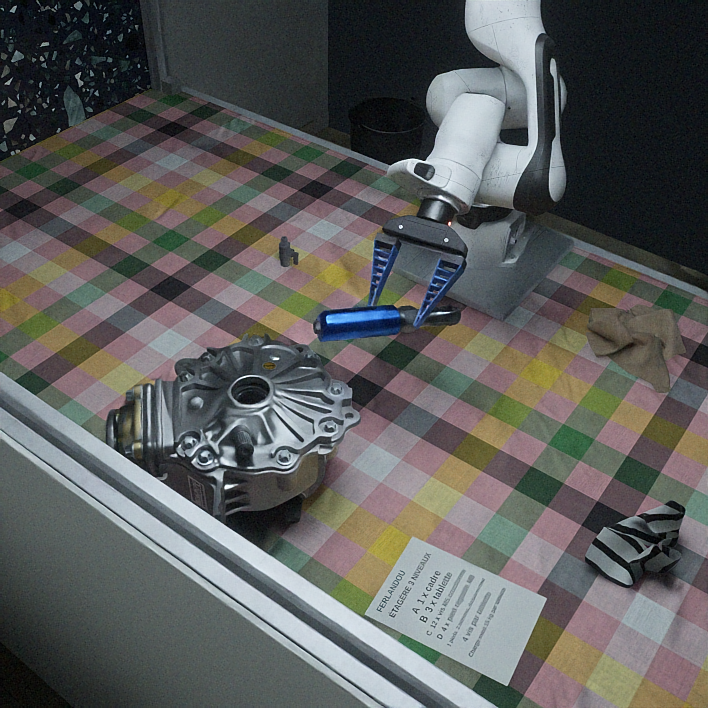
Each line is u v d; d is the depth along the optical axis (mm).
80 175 1985
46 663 1008
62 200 1906
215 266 1738
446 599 1186
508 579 1213
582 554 1247
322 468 1205
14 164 2017
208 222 1853
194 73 2896
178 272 1720
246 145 2102
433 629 1152
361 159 2069
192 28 2800
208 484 1143
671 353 1548
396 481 1340
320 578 1208
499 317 1626
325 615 534
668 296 1699
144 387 1216
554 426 1433
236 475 1143
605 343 1580
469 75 1494
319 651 516
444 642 1138
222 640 579
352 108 3232
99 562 652
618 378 1522
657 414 1458
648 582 1213
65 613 810
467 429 1424
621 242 3086
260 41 3095
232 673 605
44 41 1984
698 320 1646
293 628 527
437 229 1231
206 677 648
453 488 1332
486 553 1245
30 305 1635
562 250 1775
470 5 1246
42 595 827
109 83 2197
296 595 544
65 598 778
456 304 1665
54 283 1686
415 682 506
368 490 1326
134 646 724
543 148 1246
